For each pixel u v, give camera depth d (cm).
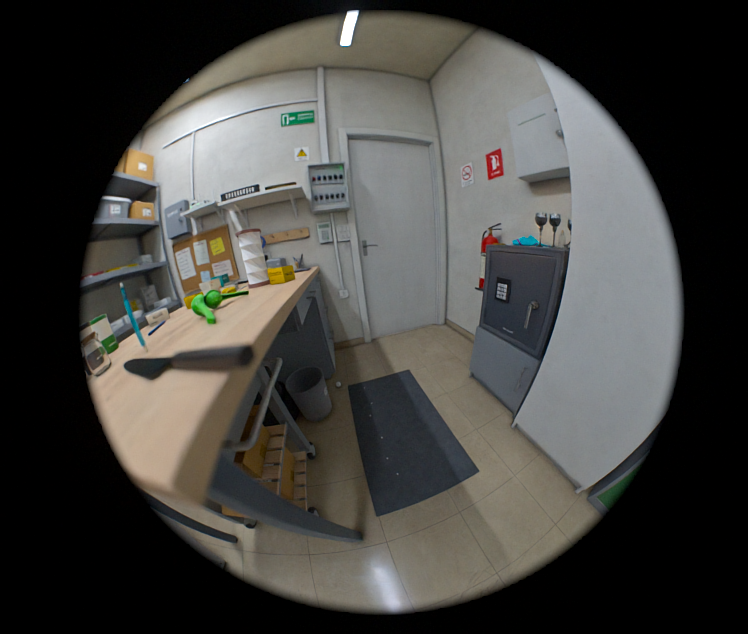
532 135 50.6
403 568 26.6
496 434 76.2
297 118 94.9
